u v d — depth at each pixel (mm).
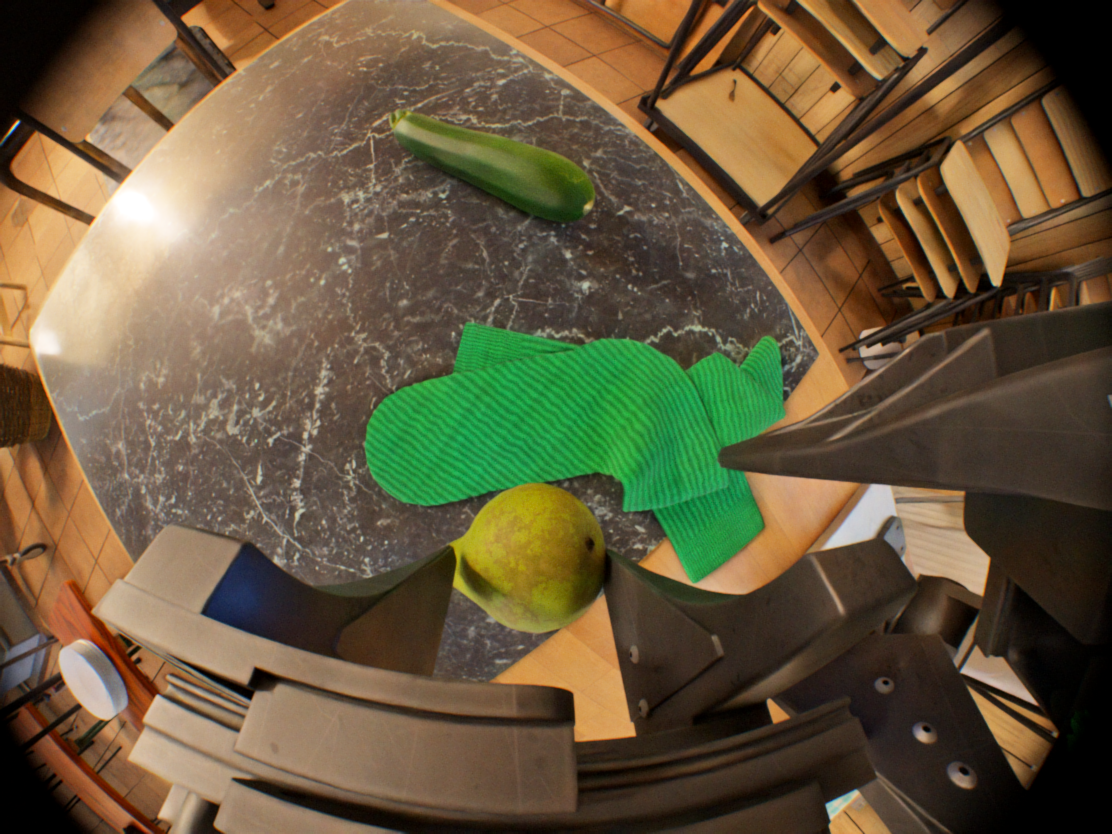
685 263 267
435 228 245
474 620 256
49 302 182
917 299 1037
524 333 255
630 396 245
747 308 274
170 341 217
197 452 225
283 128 221
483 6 920
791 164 912
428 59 234
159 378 216
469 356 247
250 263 226
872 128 400
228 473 230
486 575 117
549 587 113
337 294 238
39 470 726
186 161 205
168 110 534
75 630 407
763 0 413
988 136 383
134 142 522
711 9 714
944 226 497
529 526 118
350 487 244
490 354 248
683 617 67
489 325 252
